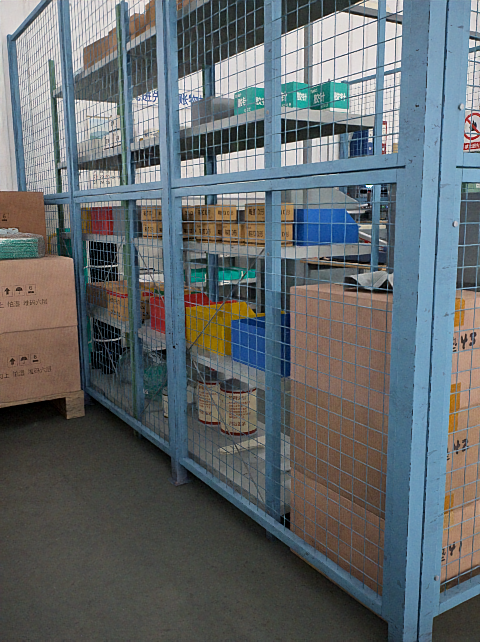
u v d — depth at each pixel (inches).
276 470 78.92
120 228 121.84
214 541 80.74
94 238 128.70
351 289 69.14
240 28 91.87
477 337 62.25
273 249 73.59
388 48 236.13
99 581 72.20
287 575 73.00
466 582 63.40
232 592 69.84
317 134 86.58
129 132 101.89
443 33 48.40
